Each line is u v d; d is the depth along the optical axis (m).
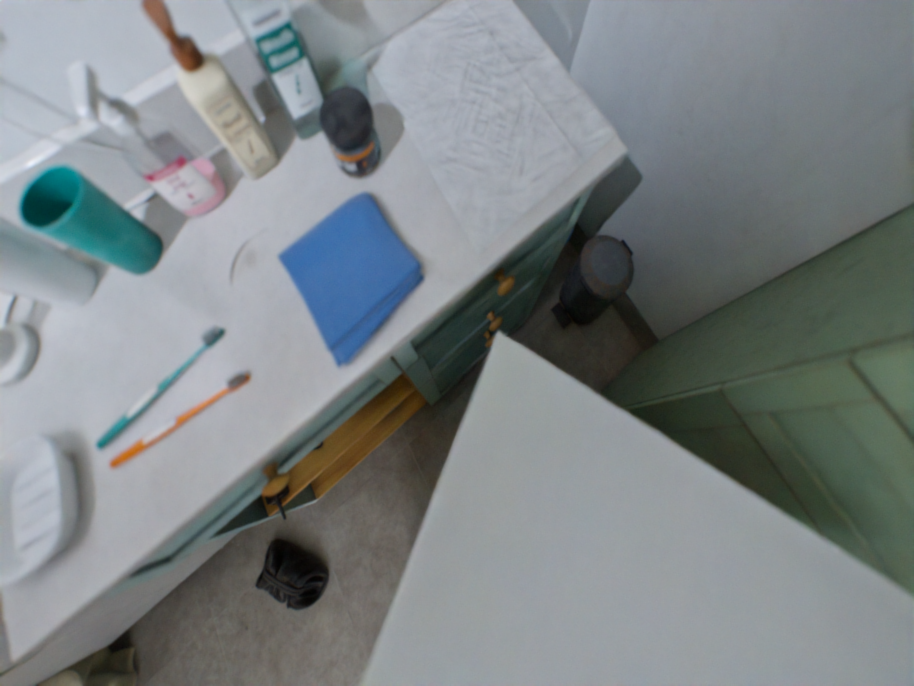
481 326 0.741
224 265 0.428
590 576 0.319
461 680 0.298
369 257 0.408
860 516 0.393
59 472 0.342
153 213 0.447
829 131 0.542
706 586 0.317
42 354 0.398
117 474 0.365
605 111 0.915
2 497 0.346
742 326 0.625
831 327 0.394
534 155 0.471
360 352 0.400
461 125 0.483
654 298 1.069
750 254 0.740
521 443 0.349
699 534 0.328
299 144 0.475
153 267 0.425
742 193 0.699
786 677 0.299
